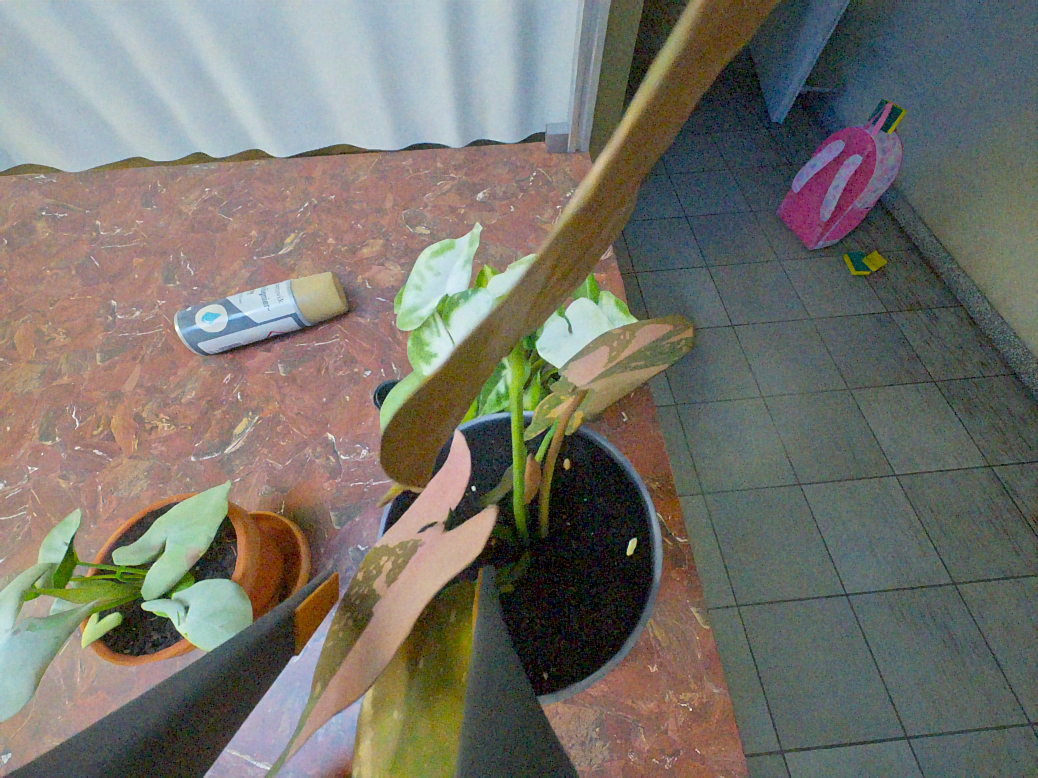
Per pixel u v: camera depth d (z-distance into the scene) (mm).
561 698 129
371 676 85
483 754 51
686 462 1342
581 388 128
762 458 1343
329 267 619
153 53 612
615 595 150
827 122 2178
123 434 495
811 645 1096
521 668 69
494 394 300
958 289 1630
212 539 309
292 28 610
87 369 541
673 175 2039
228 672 71
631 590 150
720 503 1278
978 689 1044
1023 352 1445
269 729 358
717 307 1642
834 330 1577
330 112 719
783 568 1187
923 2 1673
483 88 689
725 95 2370
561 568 160
